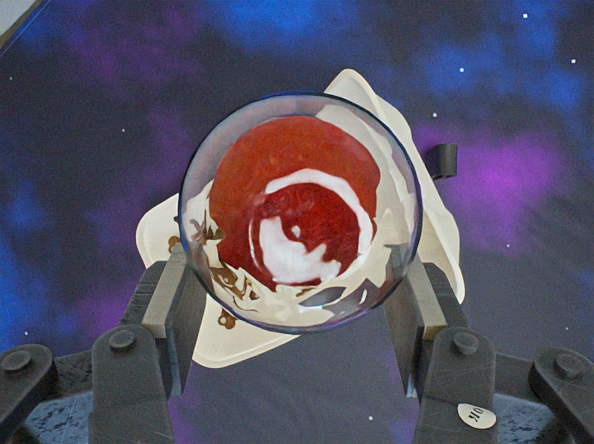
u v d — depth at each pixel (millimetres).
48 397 90
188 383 561
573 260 541
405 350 114
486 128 546
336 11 554
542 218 543
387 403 551
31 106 570
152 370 89
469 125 547
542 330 543
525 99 544
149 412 75
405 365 114
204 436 560
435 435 72
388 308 135
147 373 89
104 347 95
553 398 87
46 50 569
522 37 544
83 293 567
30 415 89
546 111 543
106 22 566
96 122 566
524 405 91
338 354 553
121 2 565
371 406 552
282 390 556
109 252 566
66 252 568
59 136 569
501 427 95
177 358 108
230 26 559
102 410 76
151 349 94
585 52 541
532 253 543
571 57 542
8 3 543
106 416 74
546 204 543
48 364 90
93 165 567
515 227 544
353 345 553
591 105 541
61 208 568
